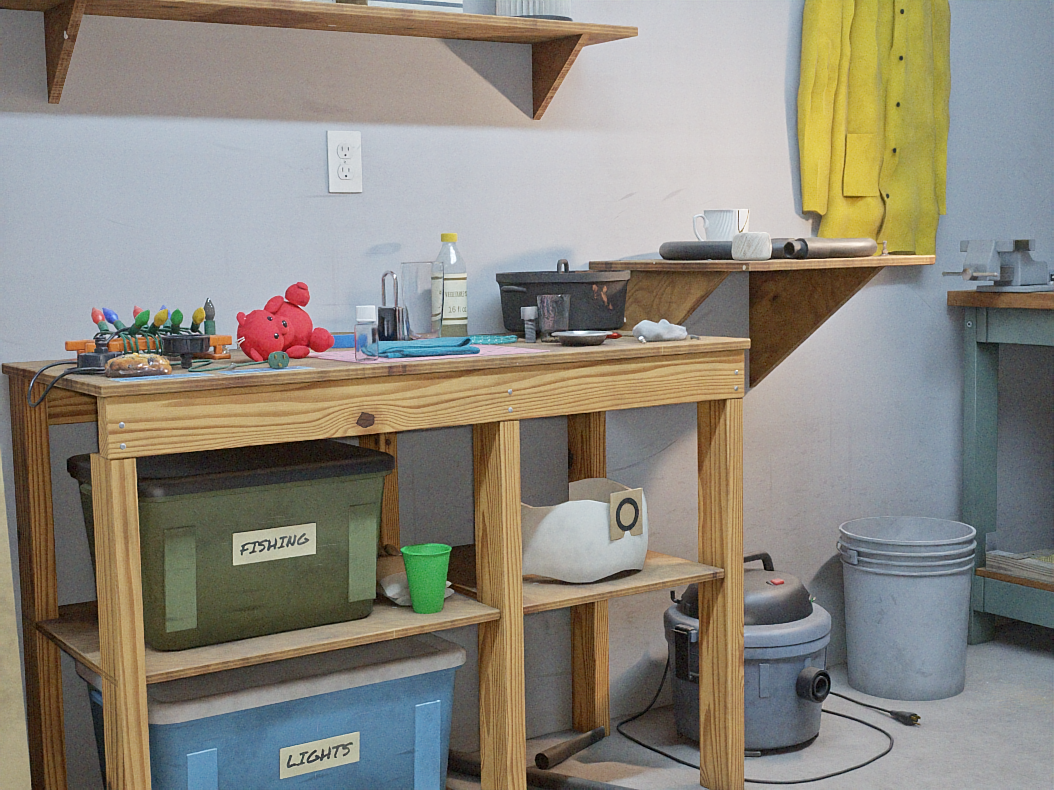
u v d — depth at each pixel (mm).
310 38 2764
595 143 3141
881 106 3475
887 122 3481
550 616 3169
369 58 2835
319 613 2398
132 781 2148
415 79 2893
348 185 2825
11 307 2502
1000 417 3932
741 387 2736
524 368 2467
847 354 3601
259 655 2254
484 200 3000
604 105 3146
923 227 3613
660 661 3348
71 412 2531
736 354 2723
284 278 2772
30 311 2520
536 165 3063
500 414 2448
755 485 3467
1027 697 3375
